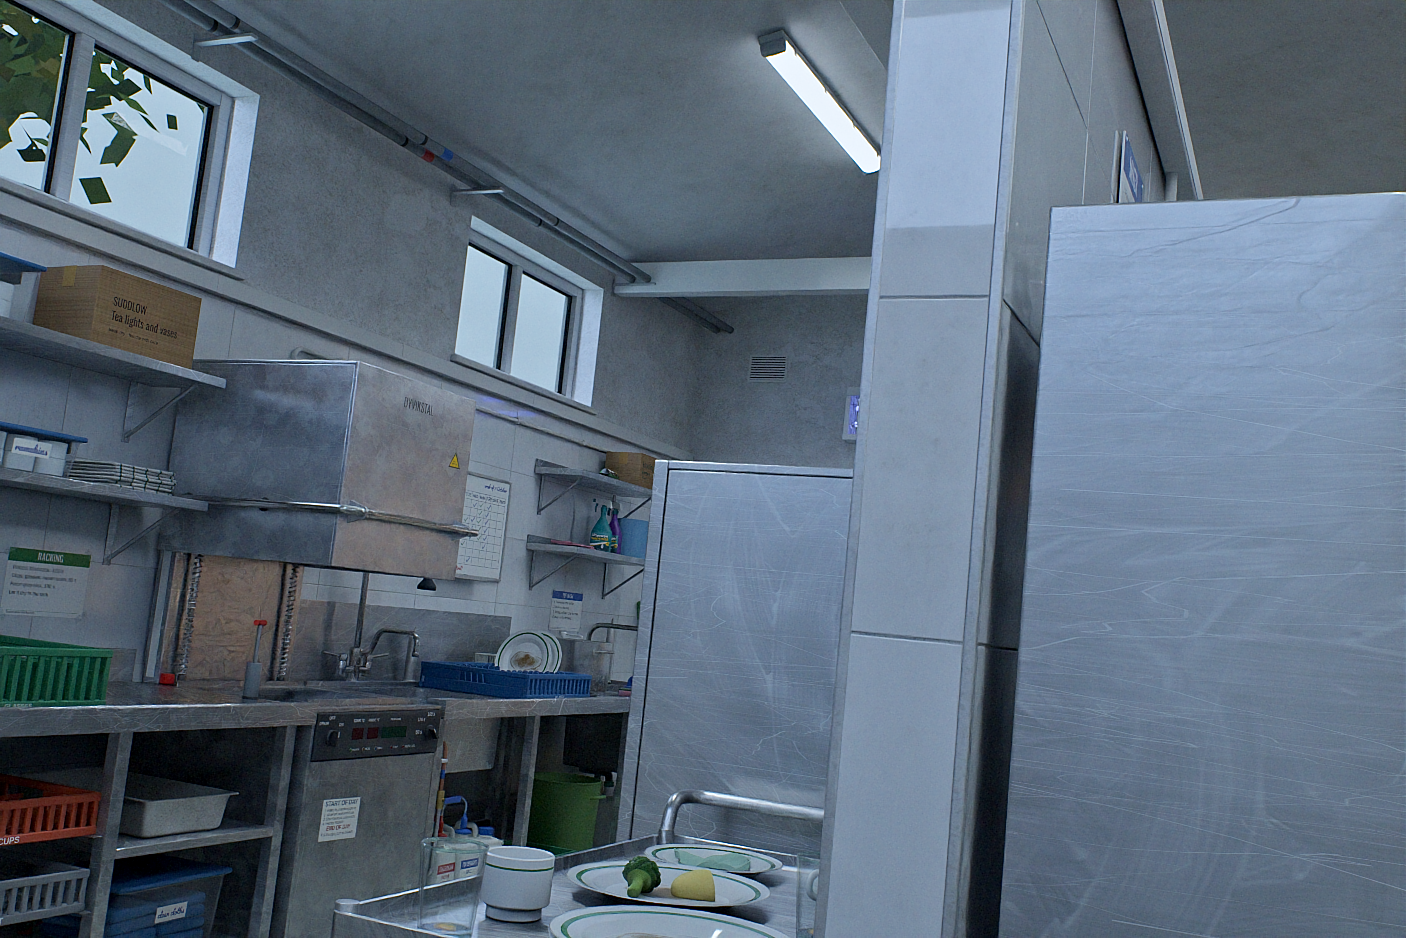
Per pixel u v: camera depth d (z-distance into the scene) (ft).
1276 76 14.624
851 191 20.733
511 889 4.877
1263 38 13.836
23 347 12.064
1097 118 5.283
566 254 21.316
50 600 12.803
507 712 15.681
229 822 12.394
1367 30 13.047
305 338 15.891
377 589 17.310
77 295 12.179
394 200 17.326
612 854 6.345
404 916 4.825
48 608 12.786
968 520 3.754
